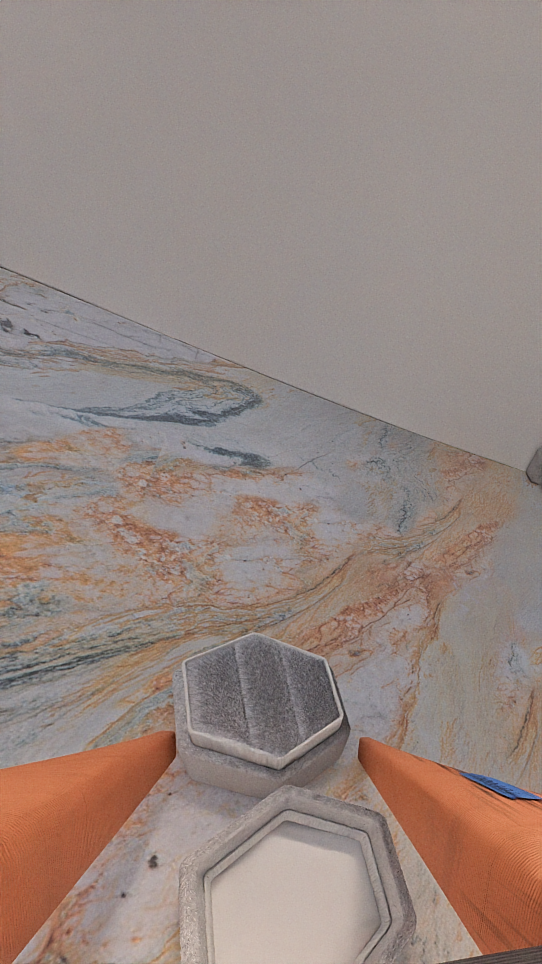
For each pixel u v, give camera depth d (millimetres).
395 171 203
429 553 210
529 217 219
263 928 84
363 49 178
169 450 183
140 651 121
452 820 56
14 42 171
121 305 231
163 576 141
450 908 108
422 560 204
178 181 200
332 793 115
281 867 92
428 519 230
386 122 192
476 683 164
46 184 199
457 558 216
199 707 92
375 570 186
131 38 172
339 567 178
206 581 146
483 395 279
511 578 223
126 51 174
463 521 243
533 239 225
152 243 215
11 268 219
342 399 272
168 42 173
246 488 187
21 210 204
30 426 161
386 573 187
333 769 120
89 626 121
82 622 121
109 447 170
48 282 223
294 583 162
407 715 142
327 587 167
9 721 100
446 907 108
